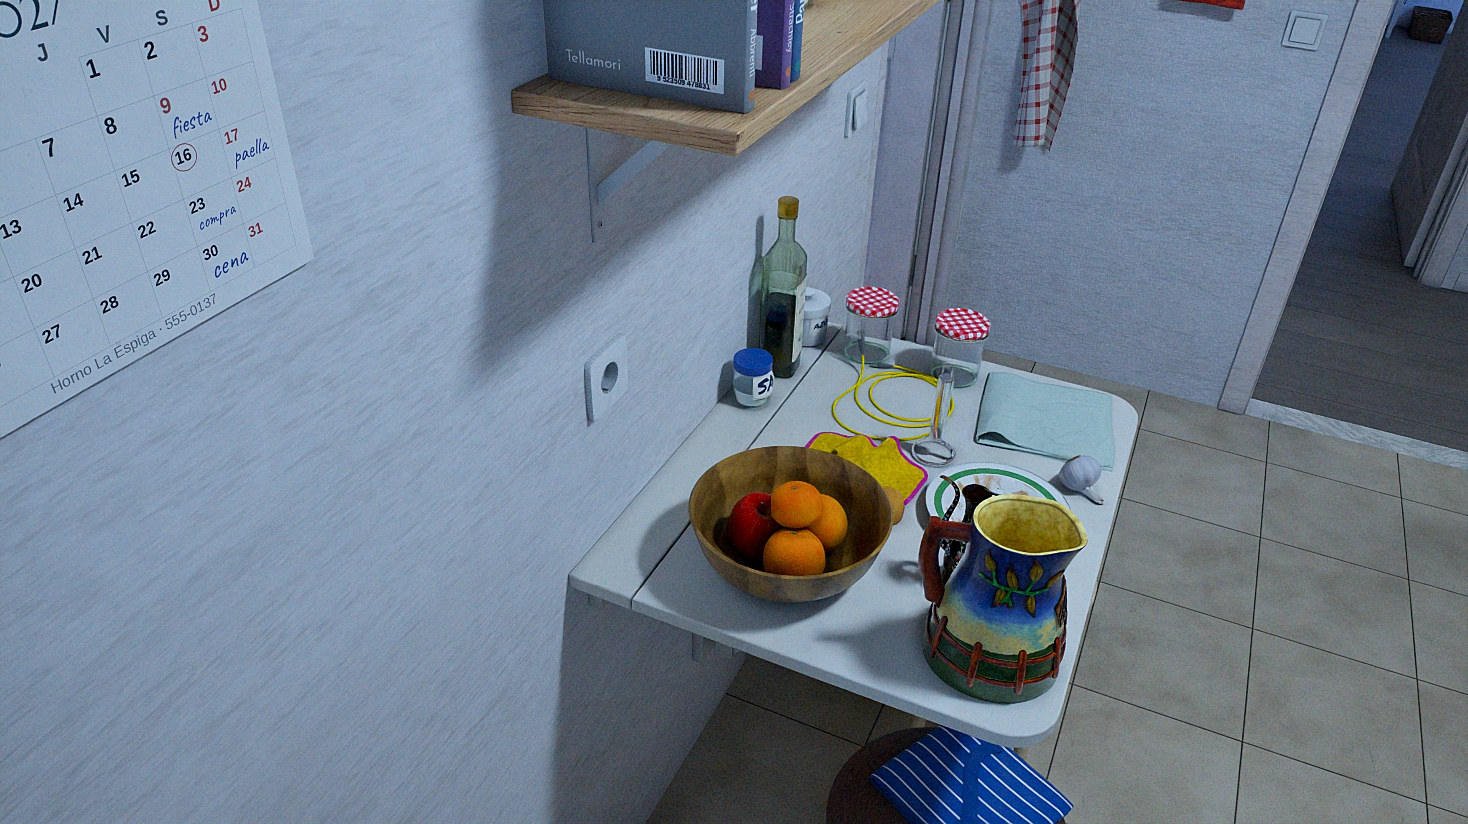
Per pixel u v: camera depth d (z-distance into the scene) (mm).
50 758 668
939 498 1408
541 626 1270
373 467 895
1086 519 1408
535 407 1118
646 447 1413
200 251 666
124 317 627
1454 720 2075
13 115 534
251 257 705
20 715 639
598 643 1443
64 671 661
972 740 1455
